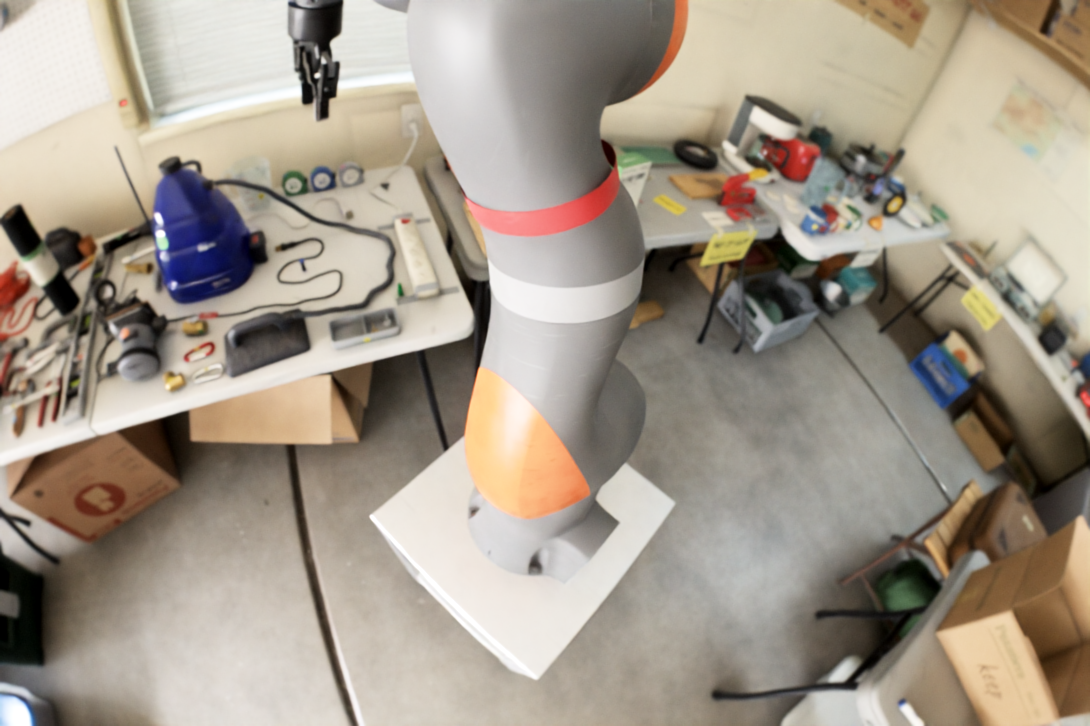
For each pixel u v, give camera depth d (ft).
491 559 2.426
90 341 2.362
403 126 4.233
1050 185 5.069
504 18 0.569
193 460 4.331
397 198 3.941
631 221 1.045
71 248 2.695
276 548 4.001
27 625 2.270
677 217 4.487
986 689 1.643
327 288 3.120
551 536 2.118
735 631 4.212
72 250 2.711
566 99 0.704
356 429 4.792
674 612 4.295
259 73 3.201
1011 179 5.867
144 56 2.430
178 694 2.792
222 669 3.104
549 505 1.494
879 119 7.134
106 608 3.013
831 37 5.098
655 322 6.941
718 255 4.816
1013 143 5.536
